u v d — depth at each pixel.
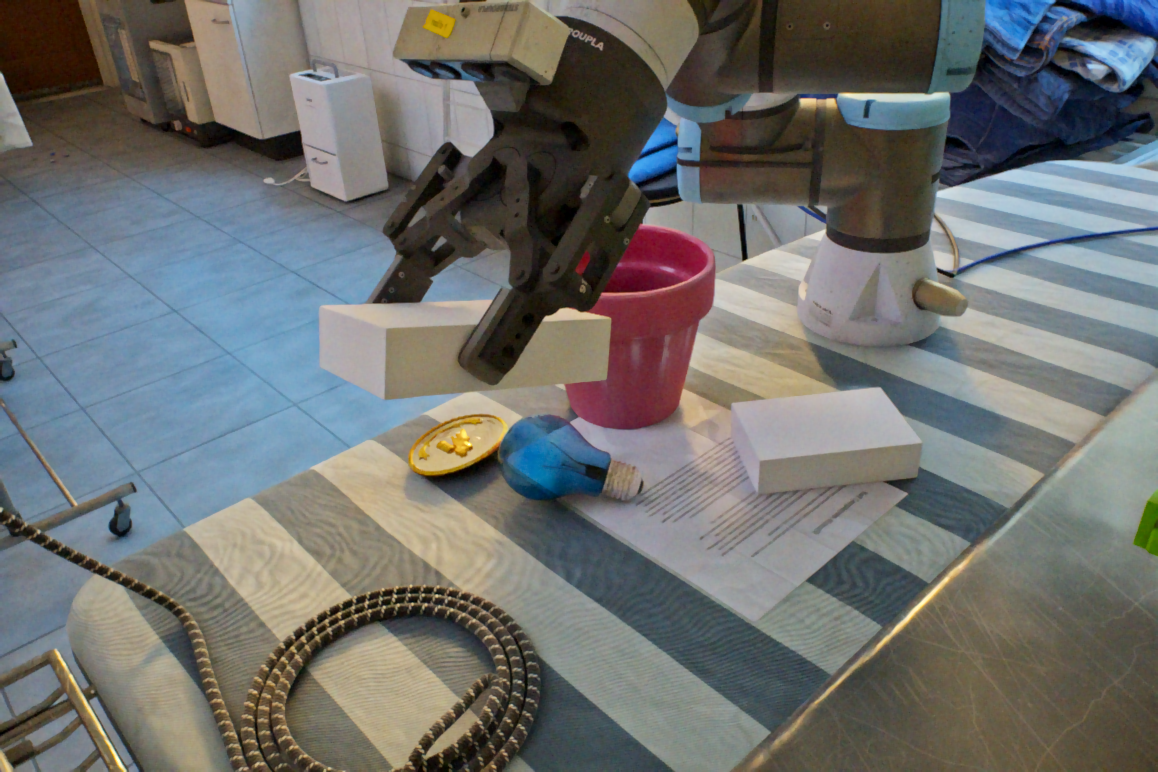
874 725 0.406
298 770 0.466
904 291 0.788
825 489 0.637
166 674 0.526
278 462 2.185
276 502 0.660
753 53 0.511
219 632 0.552
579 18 0.422
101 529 2.002
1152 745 0.389
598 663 0.515
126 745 0.517
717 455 0.679
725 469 0.664
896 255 0.781
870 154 0.743
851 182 0.757
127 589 0.589
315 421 2.336
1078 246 0.965
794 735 0.404
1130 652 0.433
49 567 1.902
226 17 3.994
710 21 0.483
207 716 0.499
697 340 0.834
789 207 2.508
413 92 3.699
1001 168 1.528
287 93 4.243
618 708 0.488
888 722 0.407
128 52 4.896
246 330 2.806
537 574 0.580
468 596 0.558
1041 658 0.432
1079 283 0.890
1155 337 0.794
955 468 0.650
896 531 0.596
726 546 0.593
